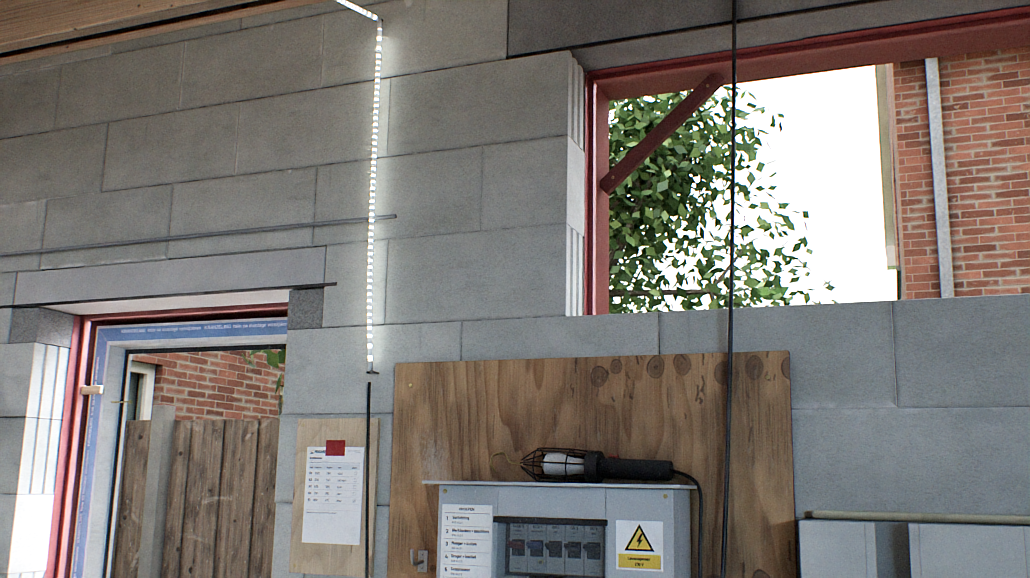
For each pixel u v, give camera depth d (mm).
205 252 2373
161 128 2506
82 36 2826
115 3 2574
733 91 1918
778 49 2075
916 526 1577
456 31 2217
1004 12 1895
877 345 1746
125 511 5656
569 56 2103
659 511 1671
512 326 2026
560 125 2071
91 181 2565
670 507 1666
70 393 2632
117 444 2660
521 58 2139
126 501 5667
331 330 2193
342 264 2215
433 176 2167
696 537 1786
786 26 1978
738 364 1816
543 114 2092
